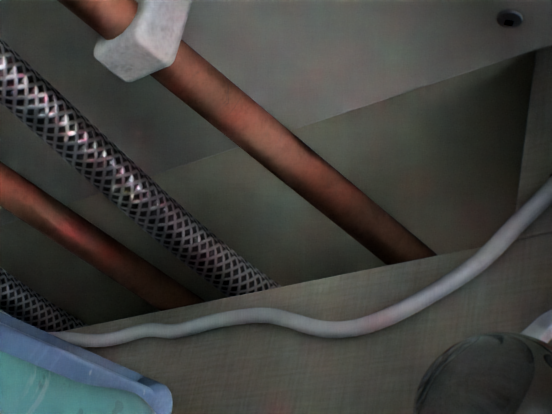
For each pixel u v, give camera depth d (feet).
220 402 1.346
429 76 1.283
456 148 1.470
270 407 1.282
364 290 1.268
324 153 1.556
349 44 1.270
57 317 1.872
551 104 1.209
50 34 1.396
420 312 1.193
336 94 1.354
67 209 1.651
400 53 1.262
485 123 1.411
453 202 1.579
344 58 1.293
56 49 1.419
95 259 1.685
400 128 1.464
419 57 1.260
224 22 1.292
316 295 1.320
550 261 1.107
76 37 1.387
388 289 1.243
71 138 1.364
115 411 0.273
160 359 1.471
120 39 1.197
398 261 1.462
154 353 1.486
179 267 1.967
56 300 2.227
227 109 1.279
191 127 1.493
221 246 1.532
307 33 1.272
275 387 1.292
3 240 2.053
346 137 1.511
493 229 1.613
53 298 2.223
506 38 1.200
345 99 1.358
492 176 1.504
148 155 1.580
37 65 1.460
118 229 1.903
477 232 1.630
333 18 1.240
